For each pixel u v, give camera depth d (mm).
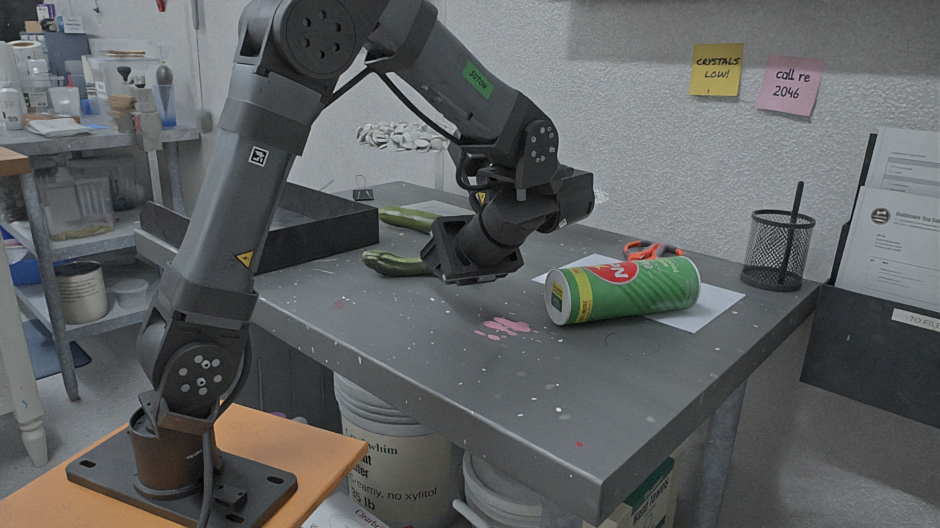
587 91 1103
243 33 465
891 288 797
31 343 2485
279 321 762
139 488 479
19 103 2016
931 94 769
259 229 466
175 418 443
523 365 636
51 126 1958
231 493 473
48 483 504
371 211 982
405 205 1250
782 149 904
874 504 926
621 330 721
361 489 1233
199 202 467
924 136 778
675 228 1048
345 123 1606
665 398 582
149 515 474
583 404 569
